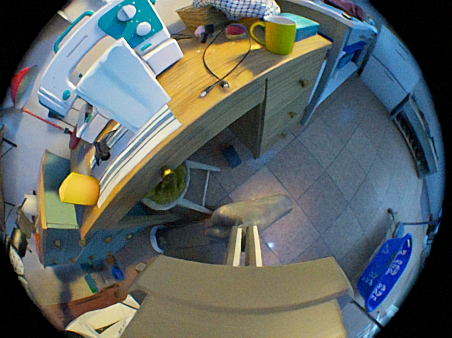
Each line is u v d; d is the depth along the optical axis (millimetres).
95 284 700
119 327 108
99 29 107
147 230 1027
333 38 250
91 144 337
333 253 675
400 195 522
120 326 113
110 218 324
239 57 273
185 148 322
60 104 166
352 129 825
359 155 770
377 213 613
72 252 451
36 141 257
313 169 857
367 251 564
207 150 1065
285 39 200
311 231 767
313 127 918
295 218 817
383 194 623
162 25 200
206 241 726
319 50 251
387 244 379
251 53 270
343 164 801
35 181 331
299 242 770
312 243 744
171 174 313
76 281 699
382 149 693
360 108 828
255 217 135
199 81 276
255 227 111
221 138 1062
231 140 1040
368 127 776
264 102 381
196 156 1074
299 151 908
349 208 719
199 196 997
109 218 320
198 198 995
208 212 862
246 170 966
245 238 108
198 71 287
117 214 336
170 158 315
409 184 468
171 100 280
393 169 611
